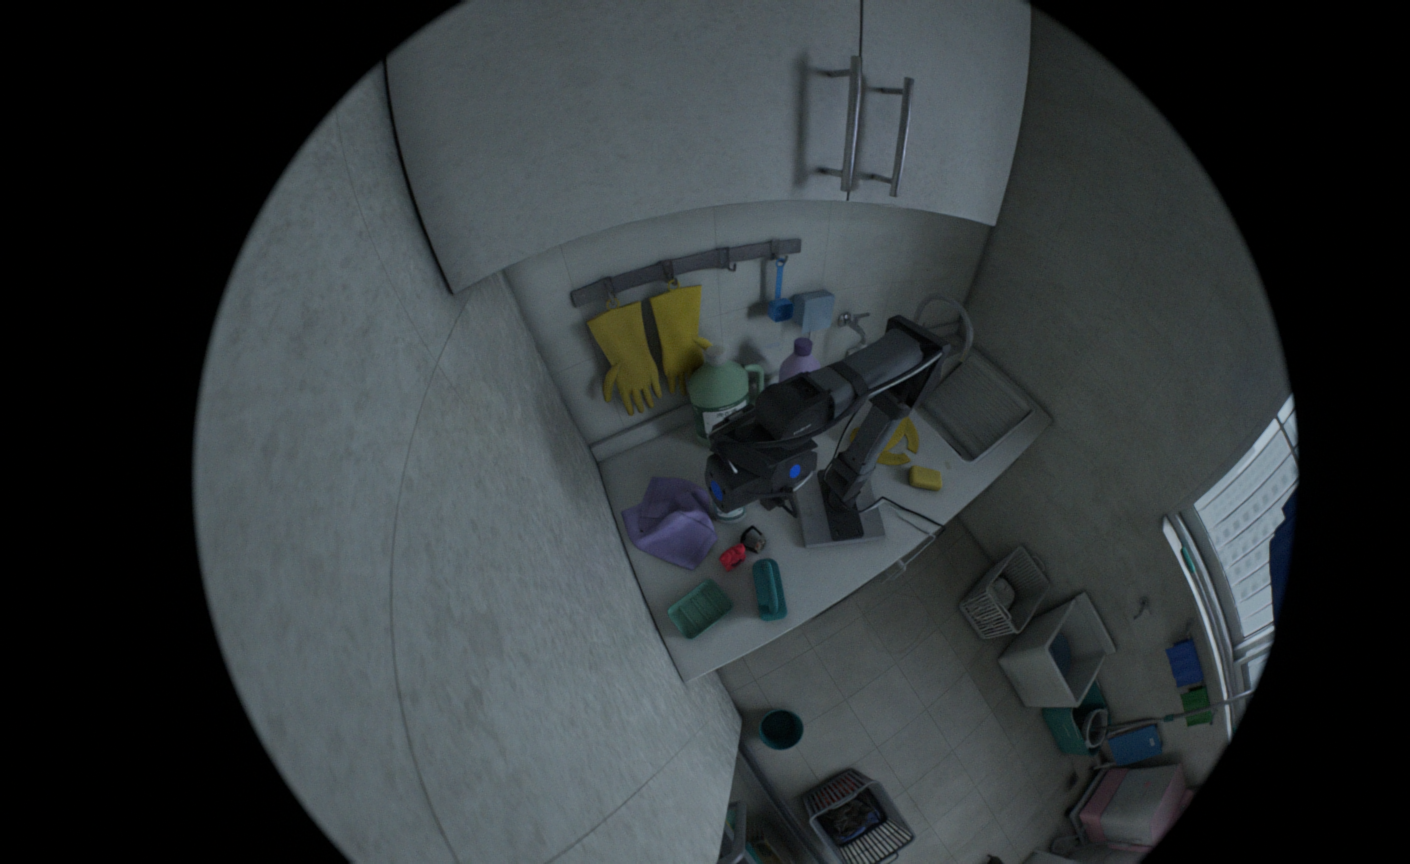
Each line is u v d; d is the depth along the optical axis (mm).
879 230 698
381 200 68
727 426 472
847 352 1038
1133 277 404
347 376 69
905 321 402
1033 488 1171
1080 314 675
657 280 583
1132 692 599
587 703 193
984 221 404
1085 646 929
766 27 101
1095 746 620
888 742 1085
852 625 1426
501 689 115
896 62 141
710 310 701
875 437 542
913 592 1497
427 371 148
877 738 1104
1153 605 571
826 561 699
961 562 1567
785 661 1344
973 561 1564
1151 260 304
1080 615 968
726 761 466
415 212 116
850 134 201
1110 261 458
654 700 344
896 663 1302
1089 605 911
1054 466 1029
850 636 1396
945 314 1141
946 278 964
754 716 1202
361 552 65
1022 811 670
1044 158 432
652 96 143
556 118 125
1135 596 673
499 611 153
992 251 882
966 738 1028
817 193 286
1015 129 224
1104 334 615
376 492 83
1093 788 512
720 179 238
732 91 160
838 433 904
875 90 178
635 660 370
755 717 1199
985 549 1582
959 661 1266
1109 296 529
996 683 1163
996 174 313
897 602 1474
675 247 544
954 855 626
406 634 73
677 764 268
